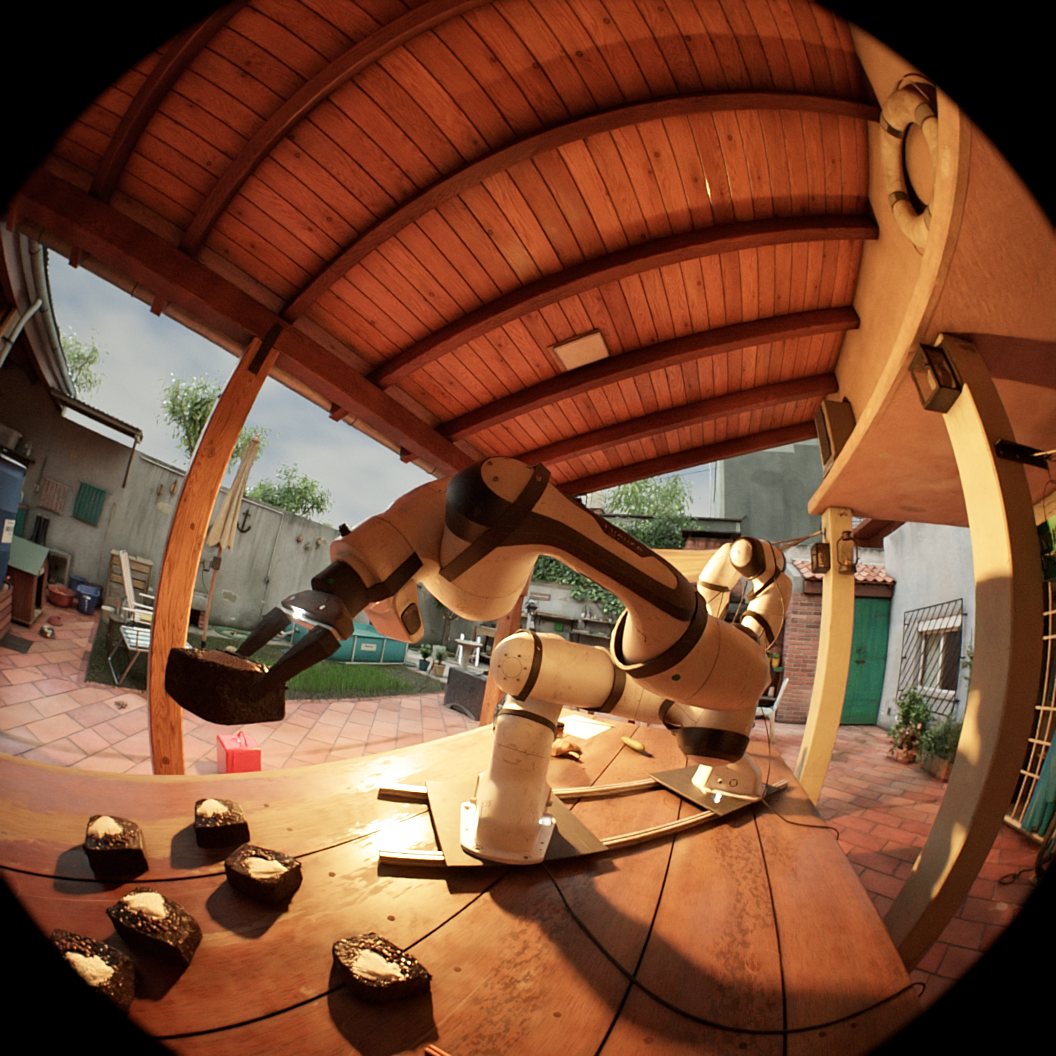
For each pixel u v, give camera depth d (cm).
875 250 67.6
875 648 373.1
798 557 547.2
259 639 26.4
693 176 75.7
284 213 76.3
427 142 65.0
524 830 44.8
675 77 34.5
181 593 90.5
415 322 149.0
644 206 93.6
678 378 196.1
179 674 16.4
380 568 29.9
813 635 439.0
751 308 137.0
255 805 37.6
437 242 109.0
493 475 28.1
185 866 16.7
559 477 314.5
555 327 160.4
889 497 145.1
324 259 104.1
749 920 24.0
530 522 27.7
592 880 39.8
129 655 162.6
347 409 166.2
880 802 125.4
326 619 24.1
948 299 31.4
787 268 107.1
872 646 377.0
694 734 38.7
